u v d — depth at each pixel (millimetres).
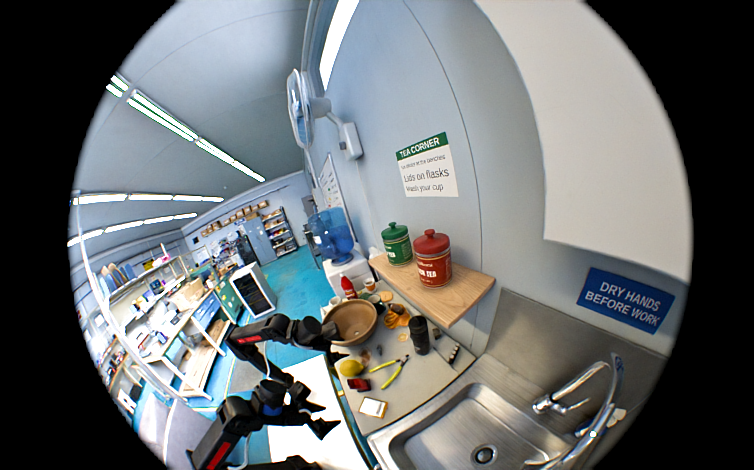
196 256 3899
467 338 466
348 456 205
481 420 237
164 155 652
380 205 716
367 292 1043
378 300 870
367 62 335
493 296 322
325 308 972
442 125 276
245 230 4596
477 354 432
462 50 135
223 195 3661
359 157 709
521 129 149
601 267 87
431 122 295
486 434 183
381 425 289
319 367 611
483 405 282
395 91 327
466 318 444
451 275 344
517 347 259
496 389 249
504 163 203
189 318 945
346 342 546
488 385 272
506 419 185
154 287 653
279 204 5419
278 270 4128
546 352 179
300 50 701
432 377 422
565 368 123
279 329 327
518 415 153
